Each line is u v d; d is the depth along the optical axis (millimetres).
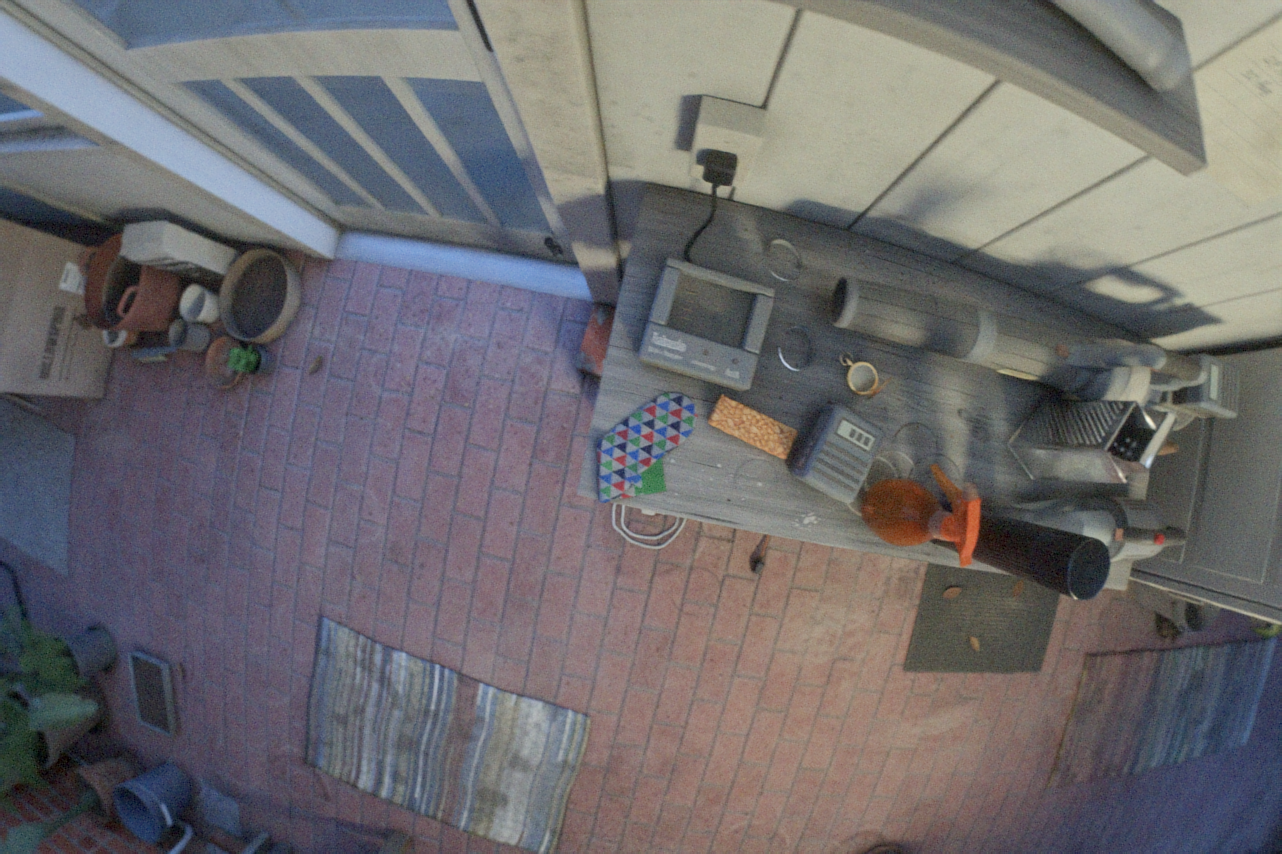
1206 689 1454
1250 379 528
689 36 391
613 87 490
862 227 677
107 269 1321
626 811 1458
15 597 1441
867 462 611
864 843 1453
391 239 1499
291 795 1455
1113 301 621
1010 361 599
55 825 990
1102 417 540
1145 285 539
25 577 1473
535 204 1128
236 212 1079
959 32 195
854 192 590
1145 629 1470
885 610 1475
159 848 1290
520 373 1494
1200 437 616
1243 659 1454
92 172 891
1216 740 1442
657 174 672
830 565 1480
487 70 611
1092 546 392
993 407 691
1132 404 503
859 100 419
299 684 1468
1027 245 571
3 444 1480
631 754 1464
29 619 1467
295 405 1495
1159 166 333
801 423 690
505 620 1476
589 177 670
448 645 1474
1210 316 532
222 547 1480
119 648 1468
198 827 1446
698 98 481
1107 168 371
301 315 1500
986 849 1447
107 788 1239
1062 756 1448
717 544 1482
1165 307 569
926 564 1479
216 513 1482
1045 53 195
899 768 1460
